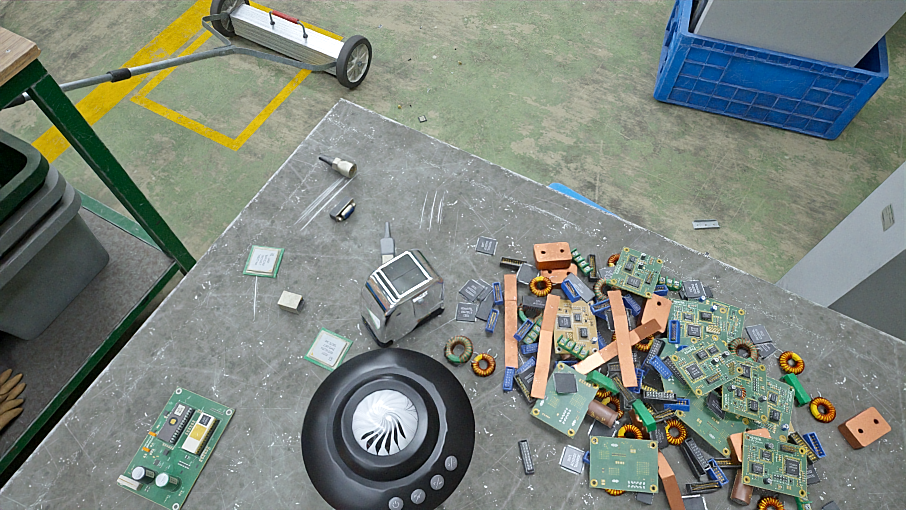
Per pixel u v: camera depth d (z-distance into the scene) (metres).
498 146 1.862
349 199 0.679
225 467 0.541
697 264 0.647
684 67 1.822
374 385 0.487
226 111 1.938
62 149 1.859
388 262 0.554
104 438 0.553
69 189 1.248
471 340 0.603
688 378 0.546
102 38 2.119
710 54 1.746
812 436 0.545
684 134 1.888
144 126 1.906
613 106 1.948
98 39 2.117
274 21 1.986
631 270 0.620
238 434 0.556
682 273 0.642
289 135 1.886
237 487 0.532
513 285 0.622
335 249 0.657
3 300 1.213
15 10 2.201
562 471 0.539
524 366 0.580
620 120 1.917
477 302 0.625
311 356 0.591
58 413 1.439
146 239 1.495
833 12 1.502
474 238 0.664
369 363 0.516
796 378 0.571
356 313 0.618
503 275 0.641
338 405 0.492
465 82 2.003
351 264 0.648
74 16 2.181
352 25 2.149
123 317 1.382
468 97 1.968
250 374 0.585
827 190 1.777
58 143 1.871
